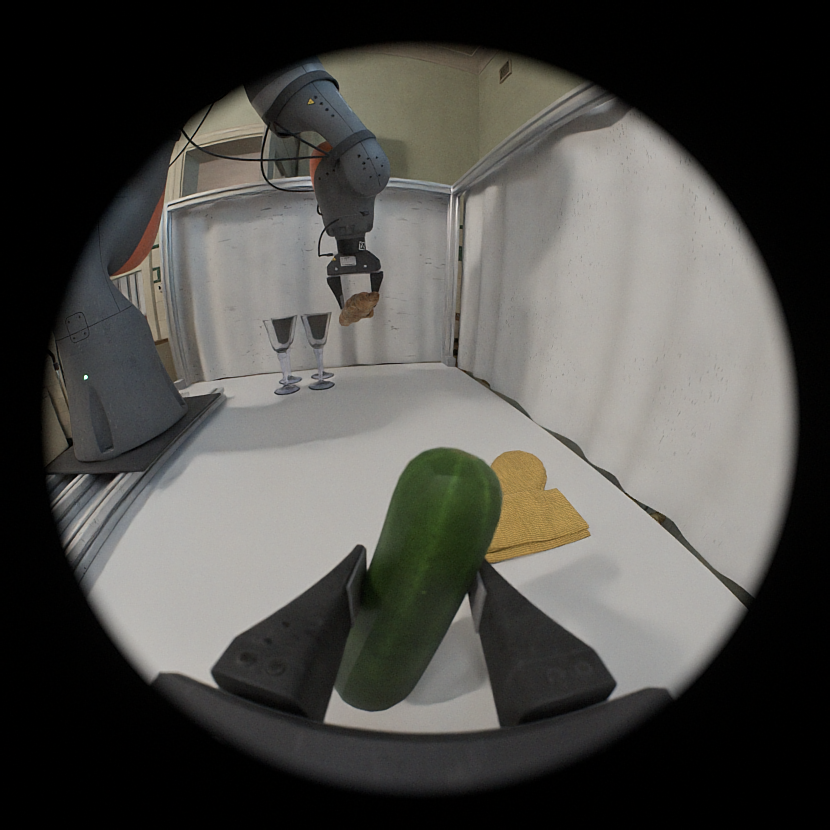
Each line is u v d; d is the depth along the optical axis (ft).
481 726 0.291
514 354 1.763
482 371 2.269
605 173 0.724
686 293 0.572
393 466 1.096
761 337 0.368
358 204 1.223
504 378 1.908
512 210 1.415
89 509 0.486
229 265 1.835
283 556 0.649
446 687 0.372
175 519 0.681
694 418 0.632
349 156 0.920
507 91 3.028
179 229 1.501
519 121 3.191
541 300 1.381
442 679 0.388
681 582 0.492
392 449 1.216
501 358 1.890
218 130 2.845
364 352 2.606
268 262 1.953
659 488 0.775
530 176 1.177
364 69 3.001
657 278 0.682
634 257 0.737
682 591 0.465
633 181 0.604
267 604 0.505
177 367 1.944
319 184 1.090
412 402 1.743
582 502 0.883
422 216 2.122
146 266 3.707
